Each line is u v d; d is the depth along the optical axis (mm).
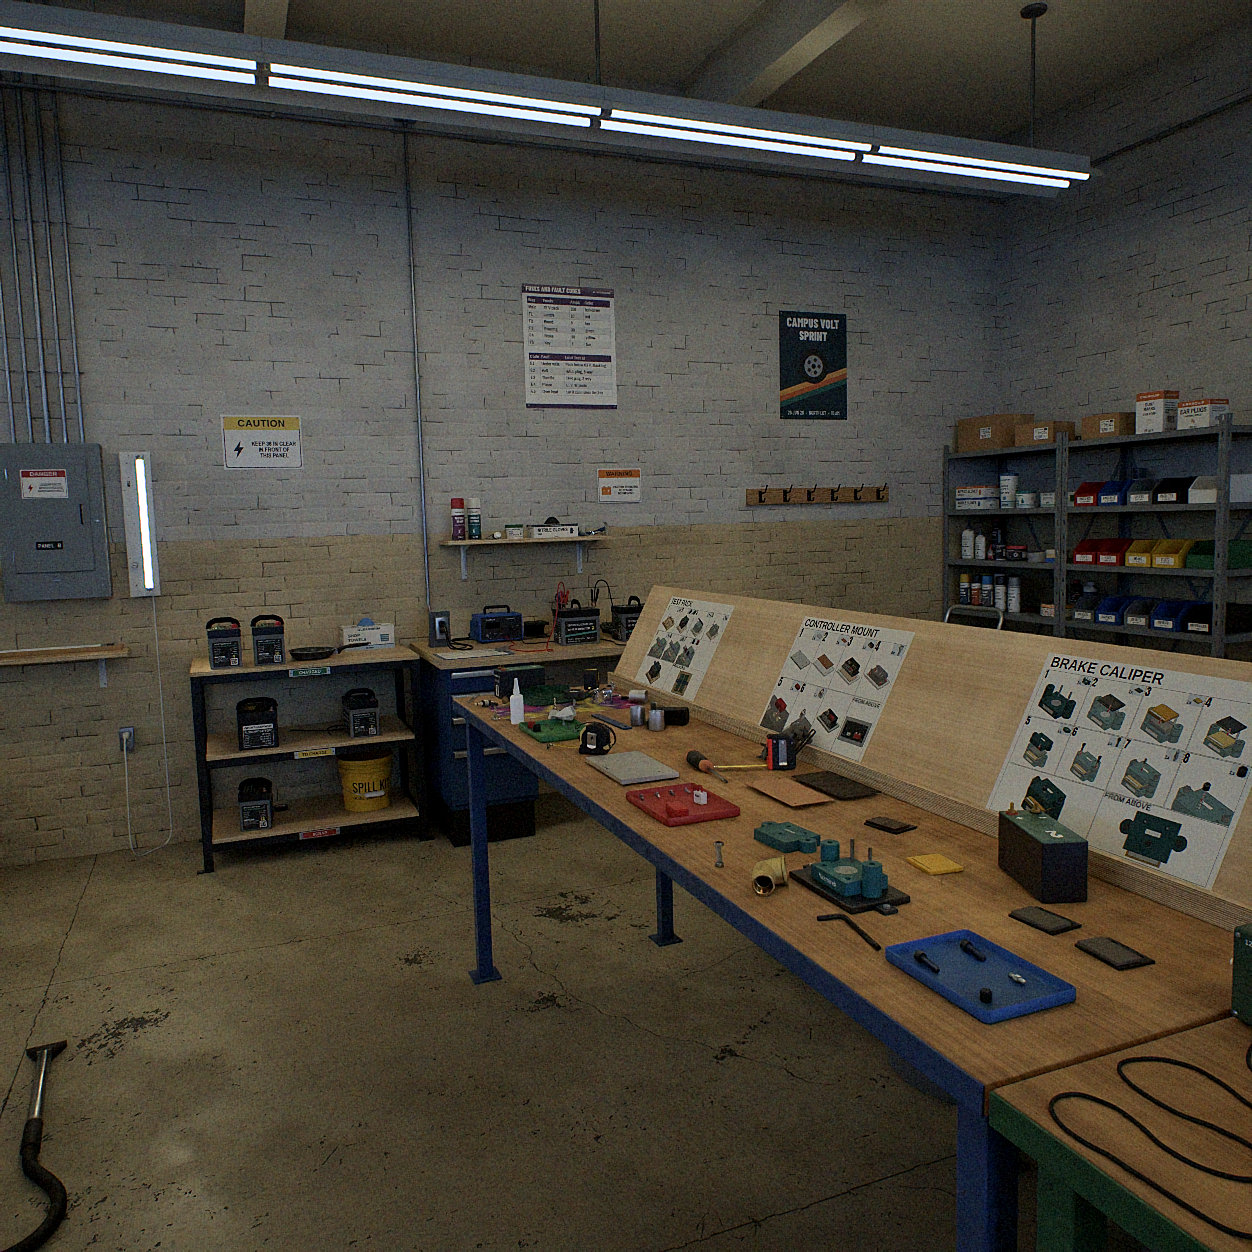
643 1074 2591
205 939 3522
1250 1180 802
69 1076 2659
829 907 1385
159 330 4408
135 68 3259
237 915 3732
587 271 5125
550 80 3659
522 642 4810
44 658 4180
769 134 3996
